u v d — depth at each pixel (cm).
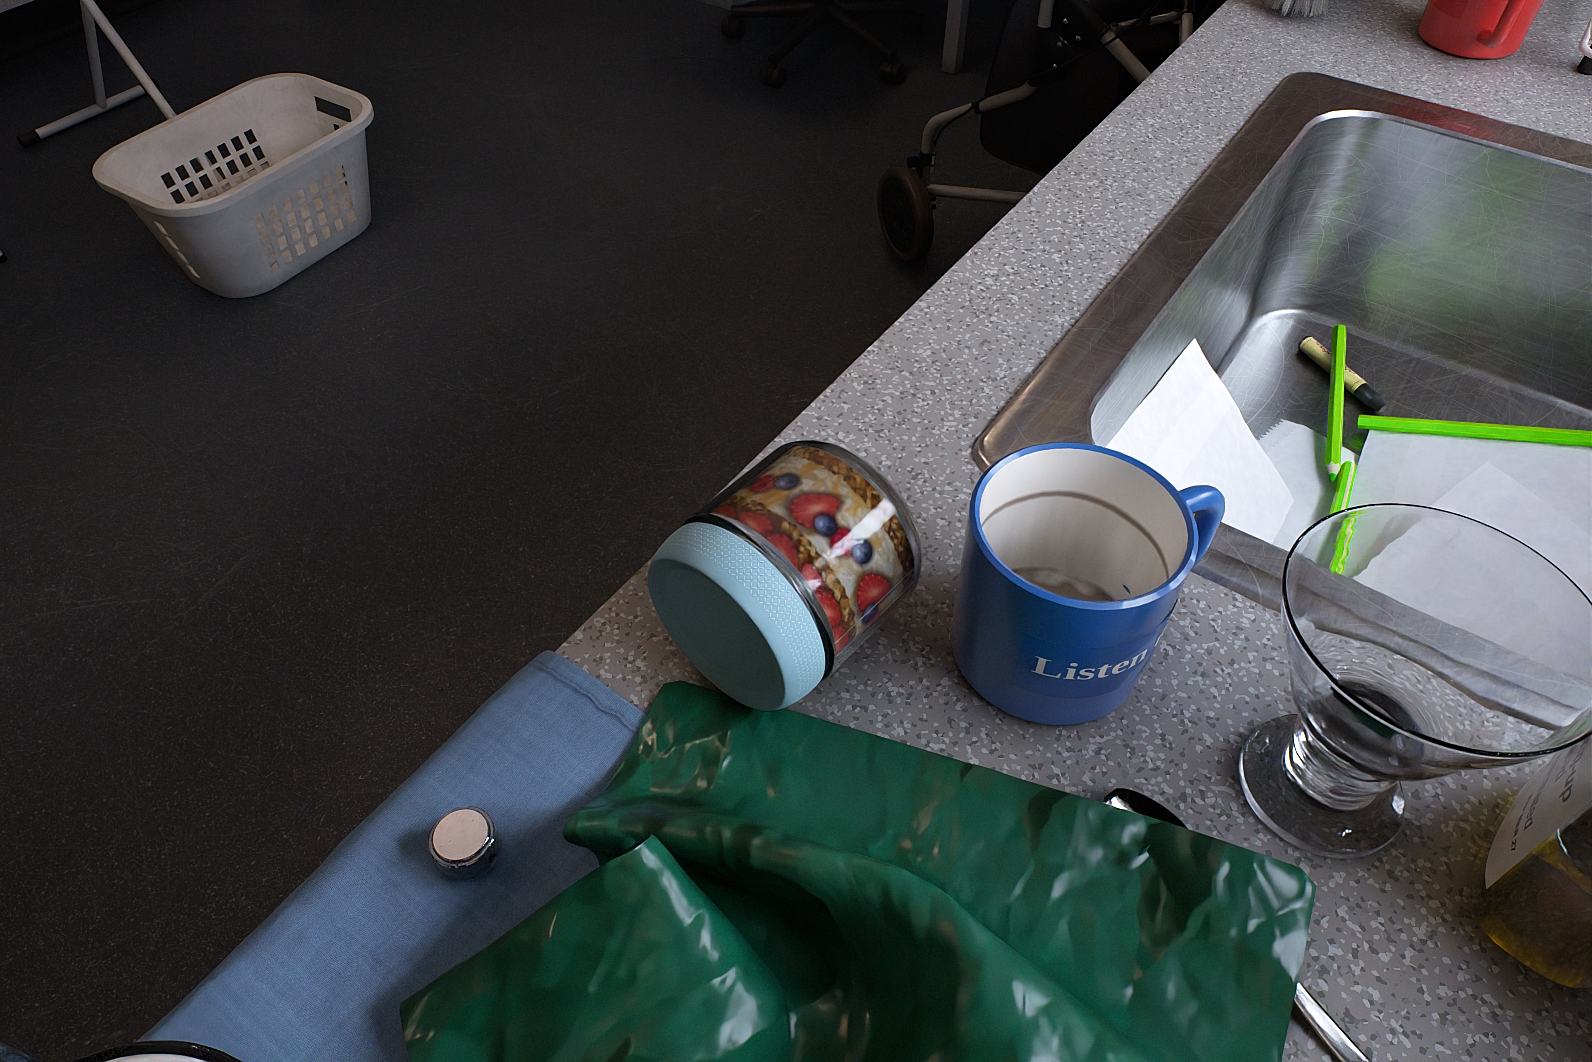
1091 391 59.3
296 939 39.1
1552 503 70.5
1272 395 84.6
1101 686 42.9
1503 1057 36.8
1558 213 76.7
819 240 228.6
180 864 137.0
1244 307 85.7
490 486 181.1
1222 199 72.0
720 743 44.2
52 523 176.1
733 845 36.6
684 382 198.4
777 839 36.4
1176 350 70.8
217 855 137.8
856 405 59.0
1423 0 93.1
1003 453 56.0
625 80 277.2
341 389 197.8
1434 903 40.3
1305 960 39.0
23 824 140.8
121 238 230.9
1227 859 39.4
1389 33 88.9
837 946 37.4
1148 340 63.2
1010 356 61.7
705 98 270.5
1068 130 190.1
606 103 269.2
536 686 46.5
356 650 158.9
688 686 46.6
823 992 37.2
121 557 171.2
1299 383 85.6
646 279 219.8
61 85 277.5
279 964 38.5
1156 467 67.2
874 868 35.0
